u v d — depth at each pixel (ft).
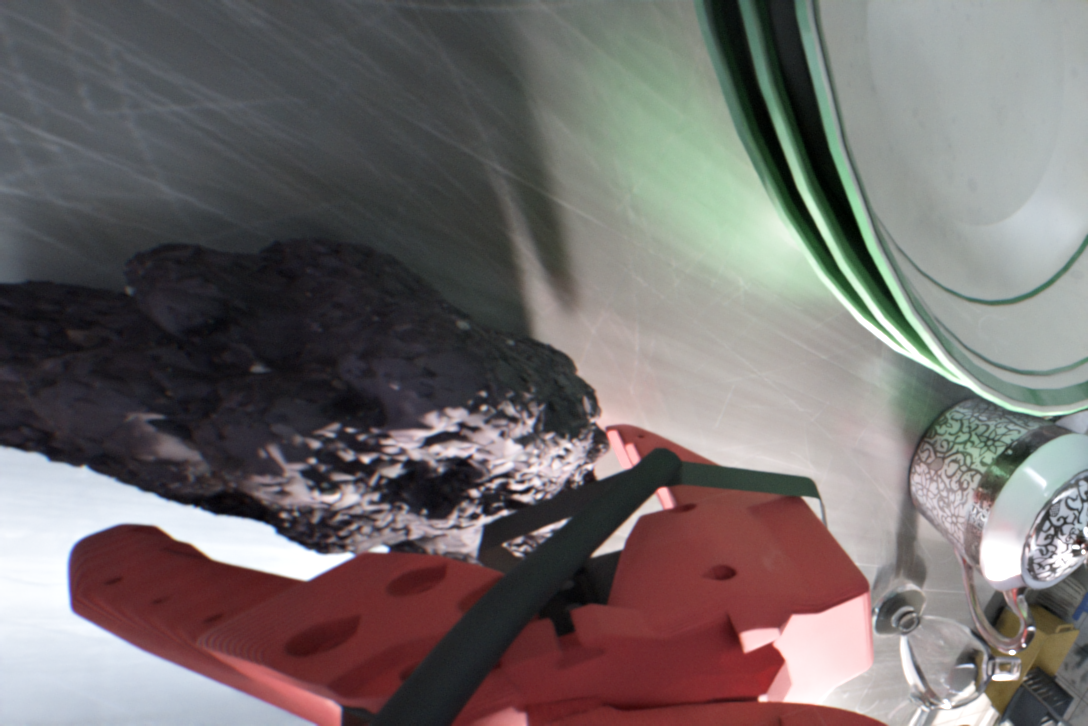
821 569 0.299
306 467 0.240
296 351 0.249
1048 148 0.478
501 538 0.262
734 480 0.313
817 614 0.284
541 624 0.198
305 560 0.354
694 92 0.377
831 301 0.529
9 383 0.211
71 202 0.242
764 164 0.283
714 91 0.384
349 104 0.280
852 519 0.703
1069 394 0.451
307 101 0.271
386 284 0.273
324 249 0.262
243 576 0.247
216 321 0.231
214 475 0.249
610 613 0.212
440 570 0.222
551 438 0.308
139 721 0.336
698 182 0.404
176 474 0.241
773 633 0.254
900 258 0.356
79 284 0.253
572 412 0.320
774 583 0.269
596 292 0.393
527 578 0.190
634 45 0.344
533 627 0.196
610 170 0.365
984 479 0.630
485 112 0.314
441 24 0.288
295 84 0.267
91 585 0.232
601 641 0.202
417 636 0.196
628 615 0.218
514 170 0.334
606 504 0.232
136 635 0.223
